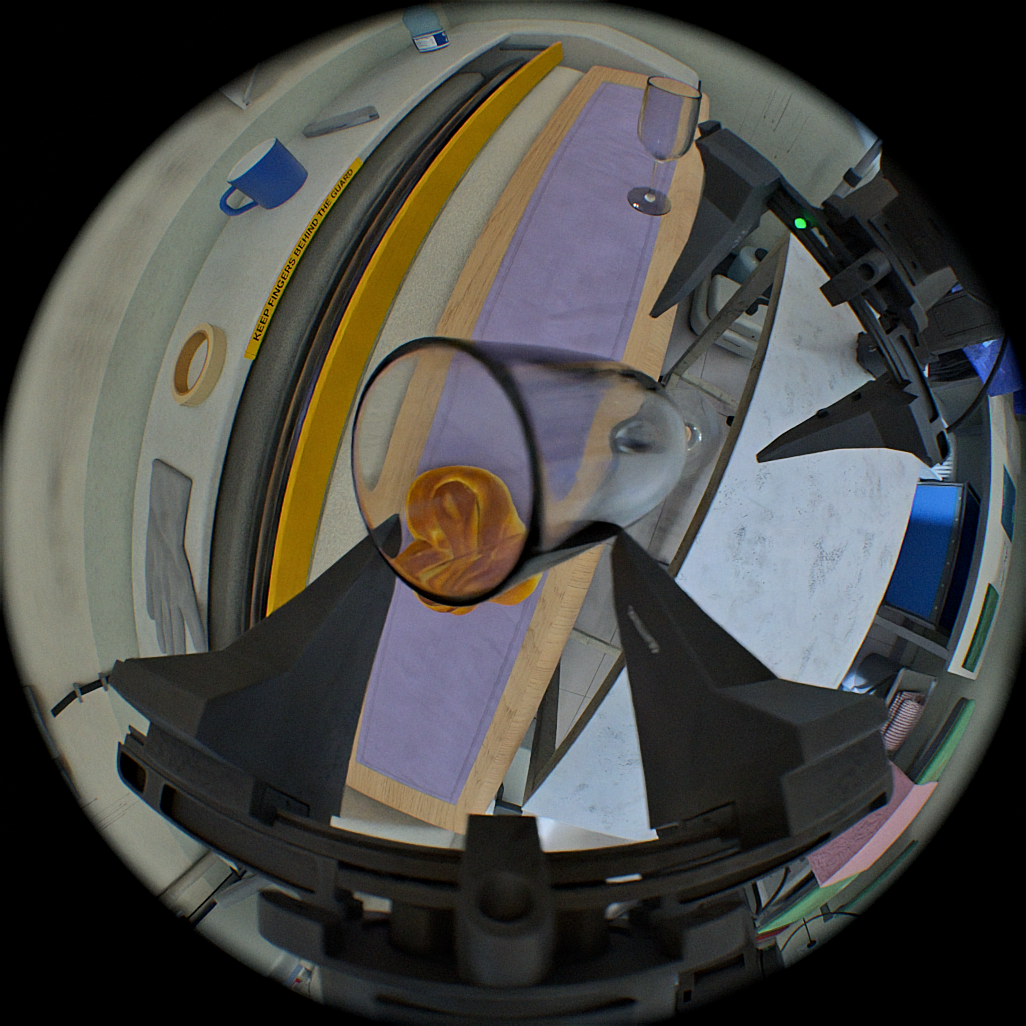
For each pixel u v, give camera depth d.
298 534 0.383
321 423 0.360
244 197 0.321
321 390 0.339
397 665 0.428
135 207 0.126
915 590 0.879
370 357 0.414
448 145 0.300
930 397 0.078
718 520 0.376
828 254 0.082
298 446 0.345
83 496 0.260
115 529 0.343
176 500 0.326
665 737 0.072
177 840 0.371
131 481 0.364
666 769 0.069
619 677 0.401
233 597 0.507
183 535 0.338
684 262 0.114
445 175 0.333
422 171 0.470
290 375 0.427
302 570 0.410
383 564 0.092
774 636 0.374
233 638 0.518
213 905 0.346
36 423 0.125
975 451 0.739
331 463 0.406
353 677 0.079
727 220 0.093
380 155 0.415
